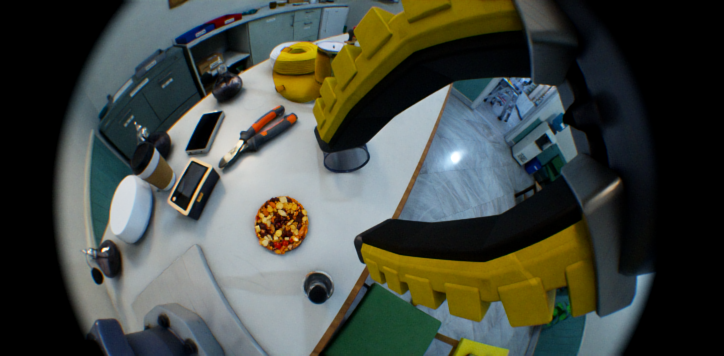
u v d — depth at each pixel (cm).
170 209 20.6
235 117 31.3
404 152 37.7
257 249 23.6
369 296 64.2
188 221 21.3
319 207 28.6
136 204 13.9
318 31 158.2
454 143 192.7
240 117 31.6
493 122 271.8
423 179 155.8
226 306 17.8
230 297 19.5
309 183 29.7
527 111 359.6
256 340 18.0
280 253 23.5
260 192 27.0
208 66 84.5
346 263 26.2
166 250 17.9
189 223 21.3
